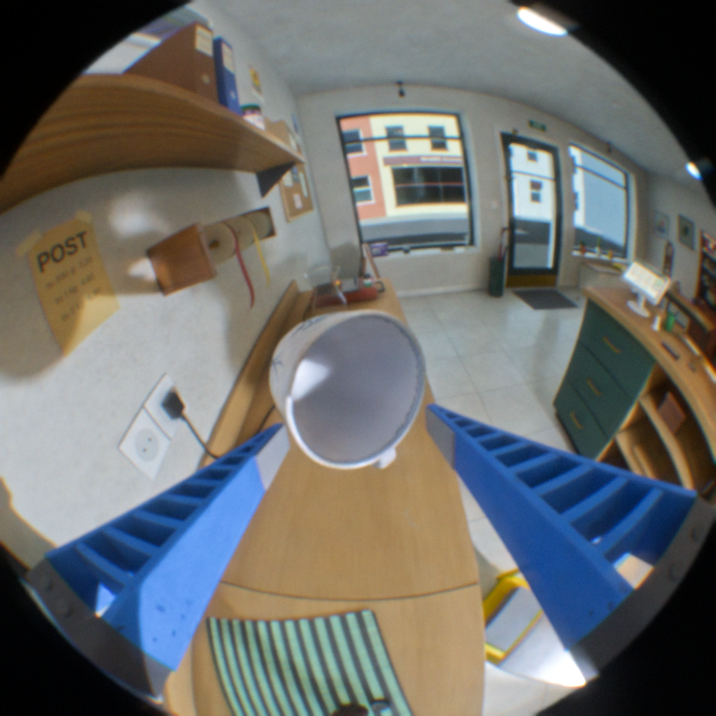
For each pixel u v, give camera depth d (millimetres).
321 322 87
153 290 349
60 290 151
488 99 1427
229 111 229
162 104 106
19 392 85
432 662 146
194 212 454
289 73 1034
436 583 257
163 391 354
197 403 456
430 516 349
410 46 687
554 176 1899
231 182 617
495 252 2693
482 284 2958
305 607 251
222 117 221
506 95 1238
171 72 93
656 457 475
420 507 366
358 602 253
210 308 538
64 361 166
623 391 669
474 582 241
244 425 582
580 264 2591
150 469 287
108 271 240
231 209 633
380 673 144
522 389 1614
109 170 171
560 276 2750
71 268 165
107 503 188
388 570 290
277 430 105
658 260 1709
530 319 2310
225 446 495
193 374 456
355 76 1267
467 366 1931
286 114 1244
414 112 1849
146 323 333
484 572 782
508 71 700
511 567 751
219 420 507
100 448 207
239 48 363
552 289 2817
